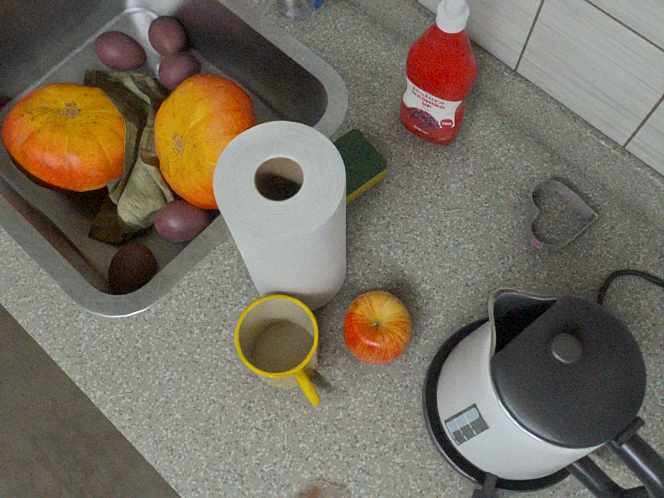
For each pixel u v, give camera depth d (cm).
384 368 72.7
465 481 68.5
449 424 64.3
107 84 105.1
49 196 99.1
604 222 78.1
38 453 157.2
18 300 76.2
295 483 68.8
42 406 161.0
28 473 155.7
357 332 67.5
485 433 56.6
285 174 59.1
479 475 67.0
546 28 68.6
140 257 89.7
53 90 93.2
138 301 75.8
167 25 102.4
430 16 80.3
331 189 54.9
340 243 63.2
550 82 74.3
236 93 86.5
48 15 100.1
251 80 101.4
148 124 95.1
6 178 100.2
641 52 62.1
